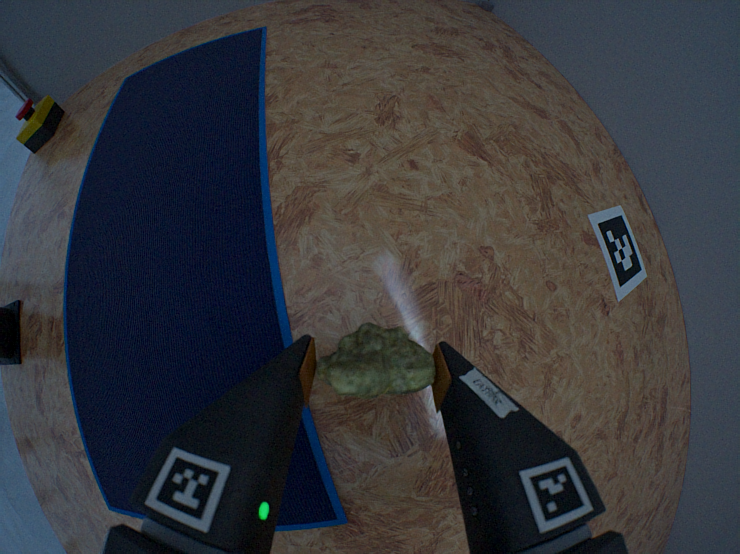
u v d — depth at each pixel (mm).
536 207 193
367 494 129
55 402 103
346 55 220
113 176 158
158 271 146
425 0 300
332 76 208
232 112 183
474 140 203
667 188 192
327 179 178
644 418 155
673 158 166
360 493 128
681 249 191
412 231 174
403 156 189
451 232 177
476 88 227
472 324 163
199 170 167
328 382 104
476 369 87
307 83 203
